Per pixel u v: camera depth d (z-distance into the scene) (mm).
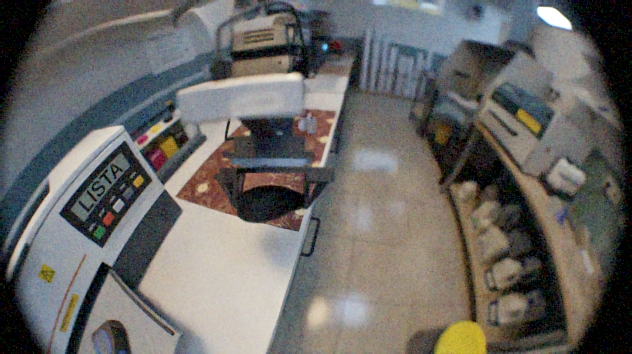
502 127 675
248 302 278
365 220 1366
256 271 323
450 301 830
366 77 3344
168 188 493
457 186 1361
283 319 748
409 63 2940
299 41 185
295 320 874
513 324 450
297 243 368
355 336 785
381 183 1640
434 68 2944
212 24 719
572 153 288
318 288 1018
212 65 93
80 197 144
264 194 189
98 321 115
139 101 502
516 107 543
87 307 122
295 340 785
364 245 1217
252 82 93
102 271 187
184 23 546
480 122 945
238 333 234
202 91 94
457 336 445
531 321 390
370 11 2490
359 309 904
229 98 98
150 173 307
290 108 102
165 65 560
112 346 83
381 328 801
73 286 102
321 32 1956
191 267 319
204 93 95
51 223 84
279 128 196
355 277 1056
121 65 356
